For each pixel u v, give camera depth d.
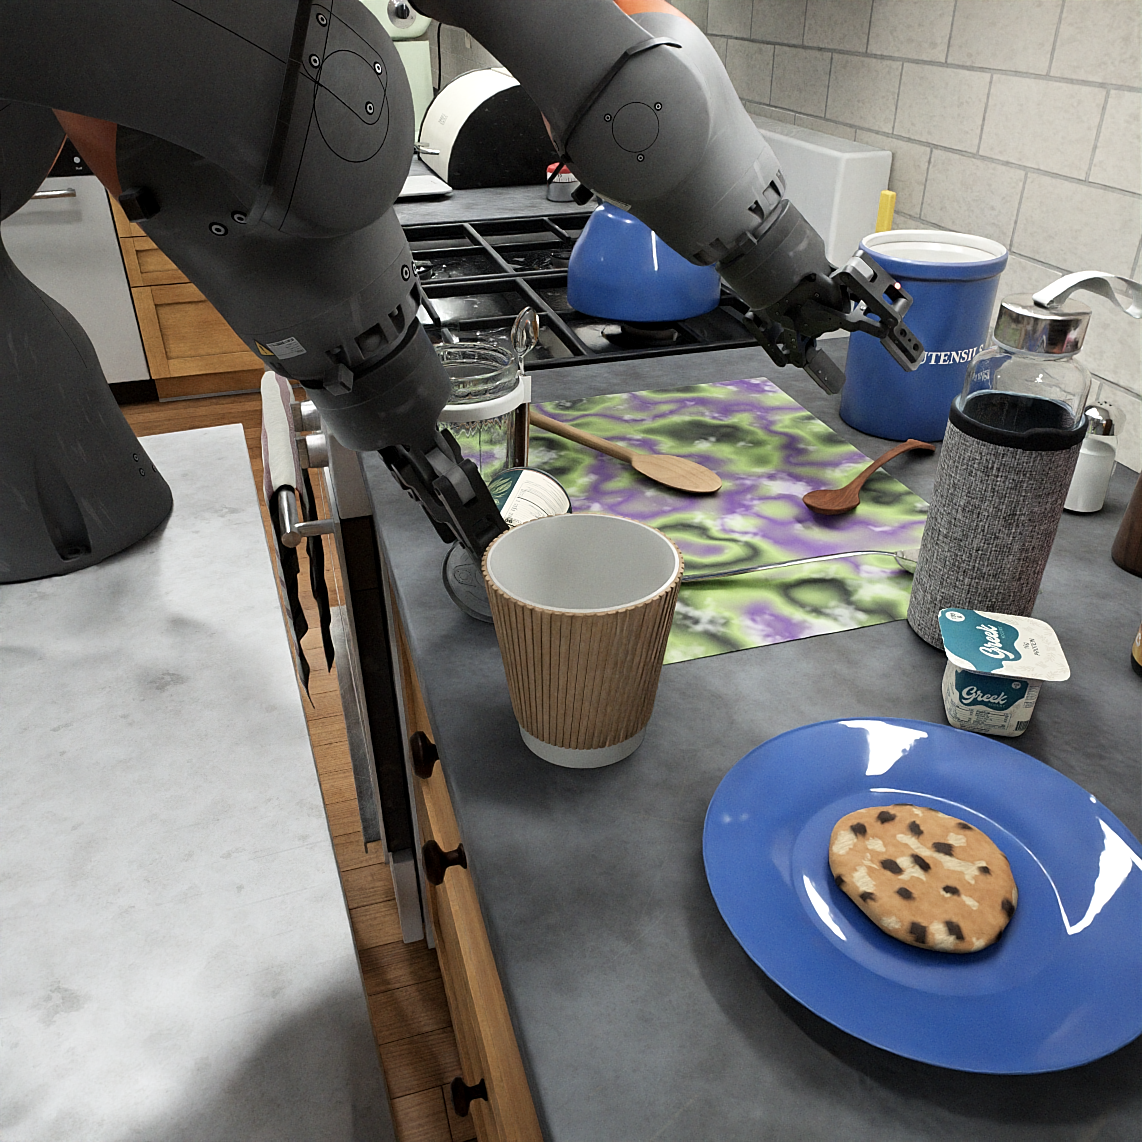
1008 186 0.935
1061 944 0.429
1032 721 0.567
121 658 0.785
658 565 0.534
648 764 0.538
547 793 0.520
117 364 3.305
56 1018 0.515
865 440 0.905
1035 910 0.445
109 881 0.592
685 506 0.794
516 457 0.798
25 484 0.867
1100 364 0.862
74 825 0.632
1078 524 0.766
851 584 0.692
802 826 0.489
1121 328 0.835
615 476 0.842
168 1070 0.490
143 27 0.352
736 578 0.700
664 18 0.678
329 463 1.151
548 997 0.417
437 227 1.679
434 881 0.753
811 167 1.115
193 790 0.658
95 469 0.905
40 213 3.025
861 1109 0.375
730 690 0.593
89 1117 0.470
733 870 0.454
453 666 0.615
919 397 0.875
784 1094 0.380
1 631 0.818
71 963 0.543
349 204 0.432
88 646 0.799
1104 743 0.550
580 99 0.652
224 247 0.450
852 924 0.439
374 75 0.422
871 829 0.472
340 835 1.724
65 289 3.148
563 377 1.050
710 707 0.579
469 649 0.630
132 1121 0.468
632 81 0.644
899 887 0.440
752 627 0.648
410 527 0.769
